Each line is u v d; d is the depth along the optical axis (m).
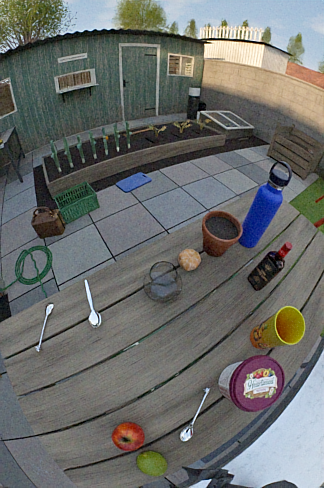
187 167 2.427
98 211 1.843
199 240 0.556
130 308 0.424
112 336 0.380
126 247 1.578
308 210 2.044
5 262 1.412
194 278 0.479
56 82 2.243
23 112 2.282
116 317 0.409
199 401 0.292
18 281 1.309
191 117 3.519
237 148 3.040
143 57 2.701
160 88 3.571
